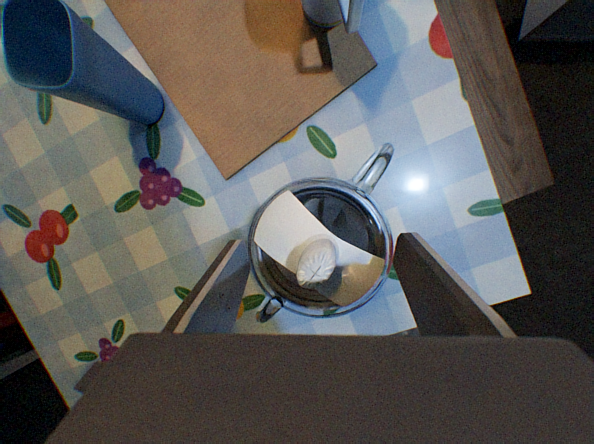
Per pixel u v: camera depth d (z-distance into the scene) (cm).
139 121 24.0
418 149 22.3
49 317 32.0
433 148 22.1
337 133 23.0
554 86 79.8
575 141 81.5
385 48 21.3
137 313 29.9
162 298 29.0
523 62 79.9
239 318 27.9
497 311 94.4
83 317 31.2
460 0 44.1
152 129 25.6
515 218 88.0
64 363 33.0
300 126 23.4
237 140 24.1
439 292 6.5
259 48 22.4
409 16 20.6
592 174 82.4
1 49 26.5
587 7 57.9
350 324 26.1
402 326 25.3
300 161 24.0
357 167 23.3
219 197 25.8
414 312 8.3
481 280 23.4
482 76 45.6
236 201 25.6
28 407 141.5
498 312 94.4
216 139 24.4
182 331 5.9
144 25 23.5
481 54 45.0
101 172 27.3
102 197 27.8
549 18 61.1
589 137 80.7
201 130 24.4
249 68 22.8
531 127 45.8
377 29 21.1
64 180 28.2
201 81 23.6
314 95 22.4
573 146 81.8
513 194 48.1
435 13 20.3
